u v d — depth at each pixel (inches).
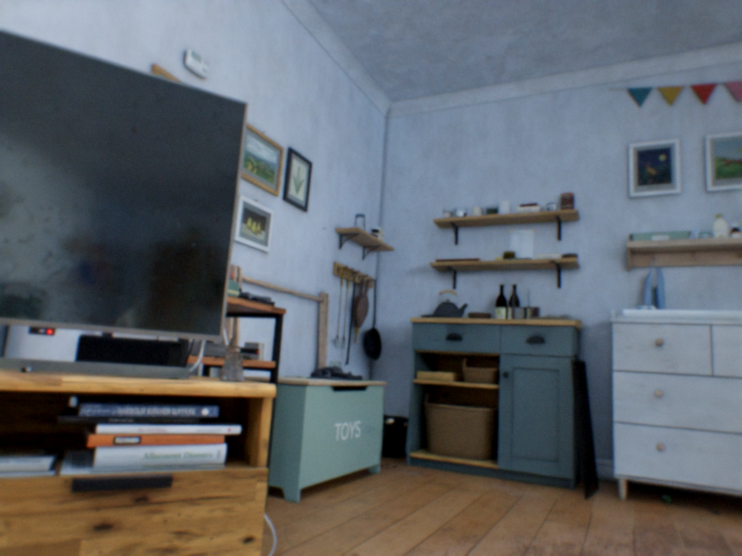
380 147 158.27
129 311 48.74
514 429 113.73
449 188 149.38
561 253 133.27
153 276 50.09
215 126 54.67
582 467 100.59
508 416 114.42
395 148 159.17
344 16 121.65
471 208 145.54
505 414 114.76
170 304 50.54
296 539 66.44
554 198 136.45
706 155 122.66
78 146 48.27
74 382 39.15
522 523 80.54
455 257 144.98
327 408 92.80
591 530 79.33
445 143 152.40
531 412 112.89
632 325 105.34
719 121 123.59
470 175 147.39
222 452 45.75
